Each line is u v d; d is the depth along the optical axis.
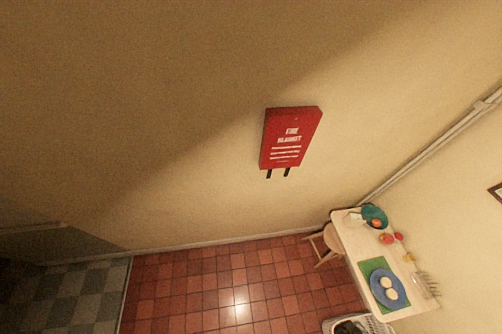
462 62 0.504
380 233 1.184
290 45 0.414
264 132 0.606
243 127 0.606
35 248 1.260
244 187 0.947
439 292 0.930
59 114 0.465
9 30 0.311
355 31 0.405
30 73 0.375
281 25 0.378
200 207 1.070
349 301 1.534
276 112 0.537
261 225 1.537
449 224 0.864
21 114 0.446
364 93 0.556
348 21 0.386
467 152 0.767
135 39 0.360
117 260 1.695
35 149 0.544
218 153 0.696
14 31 0.314
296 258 1.756
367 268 1.043
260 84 0.486
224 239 1.721
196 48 0.392
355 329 1.333
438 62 0.496
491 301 0.719
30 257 1.416
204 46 0.391
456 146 0.806
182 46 0.384
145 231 1.270
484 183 0.719
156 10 0.327
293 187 1.030
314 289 1.590
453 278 0.860
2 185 0.656
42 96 0.419
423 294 0.951
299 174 0.919
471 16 0.402
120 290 1.542
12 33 0.316
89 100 0.448
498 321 0.698
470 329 0.797
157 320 1.423
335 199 1.292
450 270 0.872
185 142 0.623
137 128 0.544
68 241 1.231
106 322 1.398
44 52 0.349
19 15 0.298
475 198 0.754
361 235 1.175
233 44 0.396
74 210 0.890
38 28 0.317
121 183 0.762
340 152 0.809
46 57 0.357
